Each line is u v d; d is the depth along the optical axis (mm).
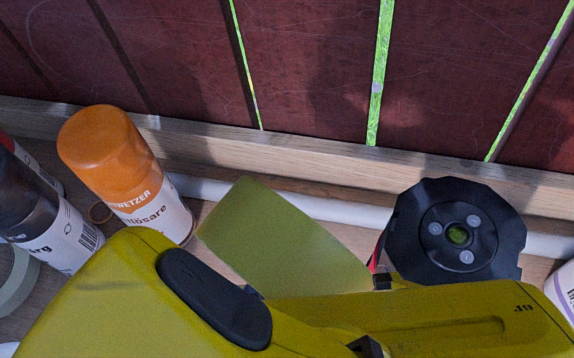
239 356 90
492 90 386
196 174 576
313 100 453
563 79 357
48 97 560
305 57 402
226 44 408
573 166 454
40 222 412
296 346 105
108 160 358
